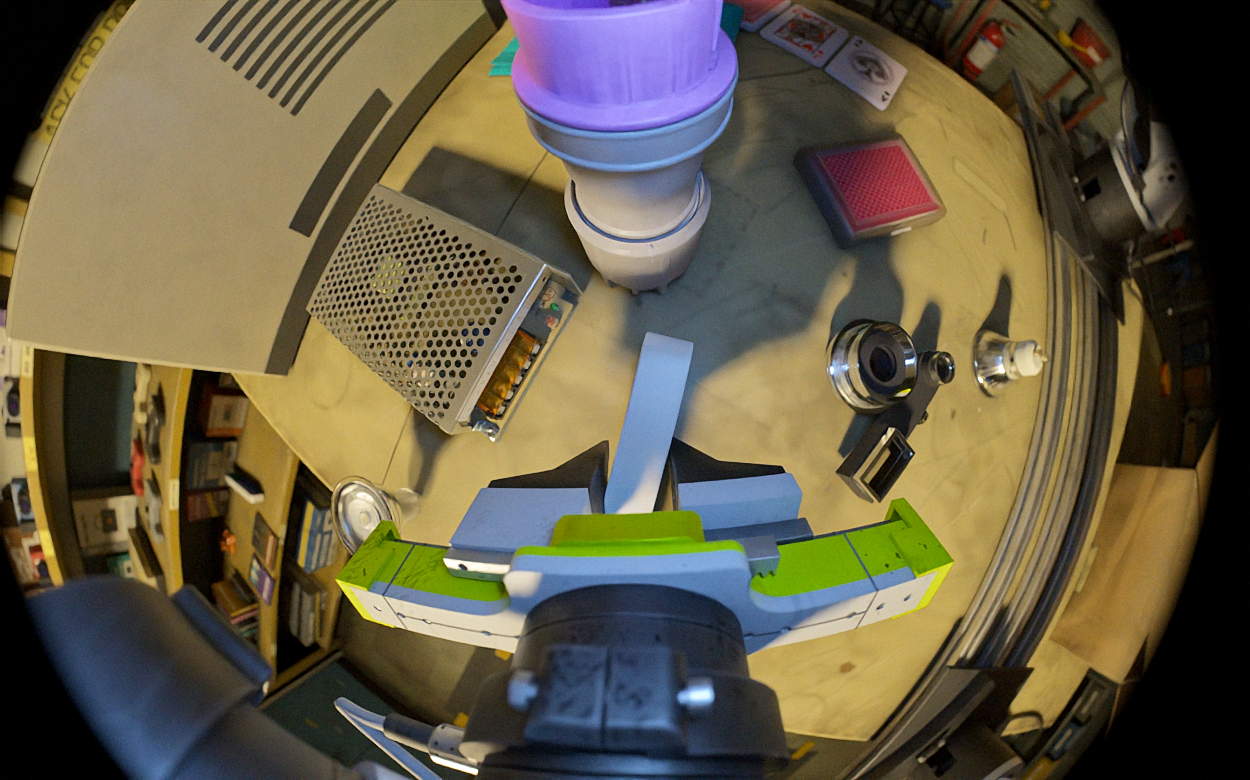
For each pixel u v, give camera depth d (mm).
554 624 63
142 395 396
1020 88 144
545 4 59
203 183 108
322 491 1070
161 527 375
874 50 185
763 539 84
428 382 191
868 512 175
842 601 68
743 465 119
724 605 68
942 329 174
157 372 396
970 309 171
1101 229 99
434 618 84
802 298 191
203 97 79
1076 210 116
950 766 79
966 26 694
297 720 699
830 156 177
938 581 65
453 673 1124
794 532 93
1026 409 155
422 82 215
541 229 216
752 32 208
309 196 187
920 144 182
